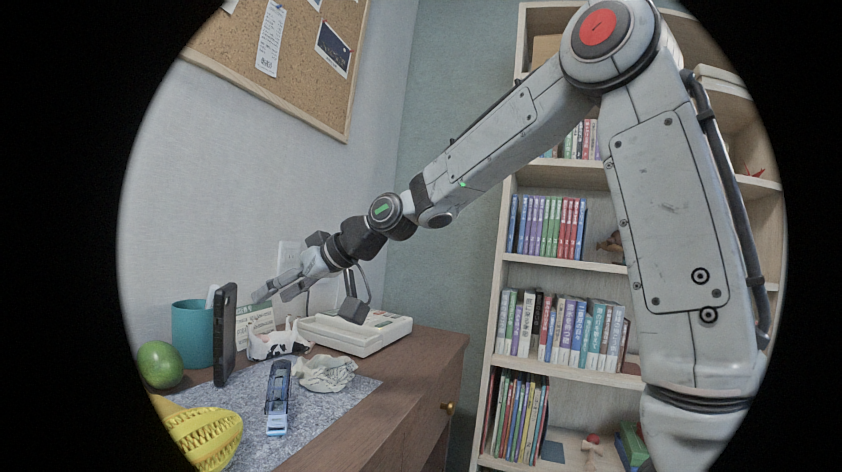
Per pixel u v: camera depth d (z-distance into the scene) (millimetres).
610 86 158
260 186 626
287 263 723
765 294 107
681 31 735
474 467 822
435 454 807
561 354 814
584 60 161
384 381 491
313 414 366
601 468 798
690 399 117
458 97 1163
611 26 144
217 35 446
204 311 423
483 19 1137
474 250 1139
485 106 1133
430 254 1188
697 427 111
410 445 453
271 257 679
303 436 319
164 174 424
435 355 636
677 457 118
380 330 629
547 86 198
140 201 388
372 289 1158
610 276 989
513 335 852
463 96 1157
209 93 476
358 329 645
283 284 349
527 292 897
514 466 800
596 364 787
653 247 141
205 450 202
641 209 146
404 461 433
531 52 1007
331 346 592
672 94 134
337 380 450
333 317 677
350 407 397
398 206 319
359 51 865
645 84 144
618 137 156
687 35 742
